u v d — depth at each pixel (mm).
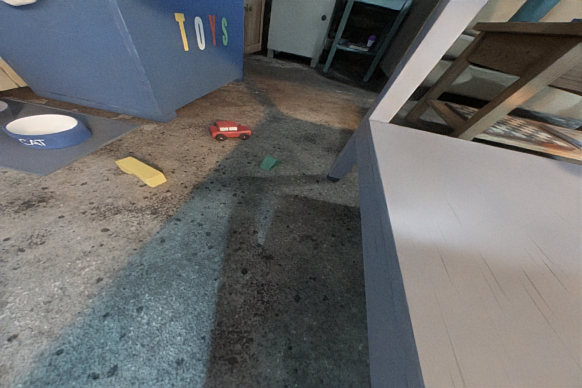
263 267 333
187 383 221
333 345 269
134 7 407
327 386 238
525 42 543
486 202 222
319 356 258
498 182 261
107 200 380
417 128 967
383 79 1786
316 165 586
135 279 289
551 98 1185
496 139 648
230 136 602
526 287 147
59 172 412
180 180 451
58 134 438
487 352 111
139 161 431
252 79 1128
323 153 644
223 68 836
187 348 243
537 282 152
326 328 282
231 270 321
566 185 288
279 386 231
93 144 489
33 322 238
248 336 261
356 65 1869
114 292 273
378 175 230
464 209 205
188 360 235
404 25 1280
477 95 1243
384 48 1395
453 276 144
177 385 219
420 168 255
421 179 235
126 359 228
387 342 126
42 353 220
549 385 104
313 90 1163
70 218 342
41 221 330
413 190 216
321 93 1144
